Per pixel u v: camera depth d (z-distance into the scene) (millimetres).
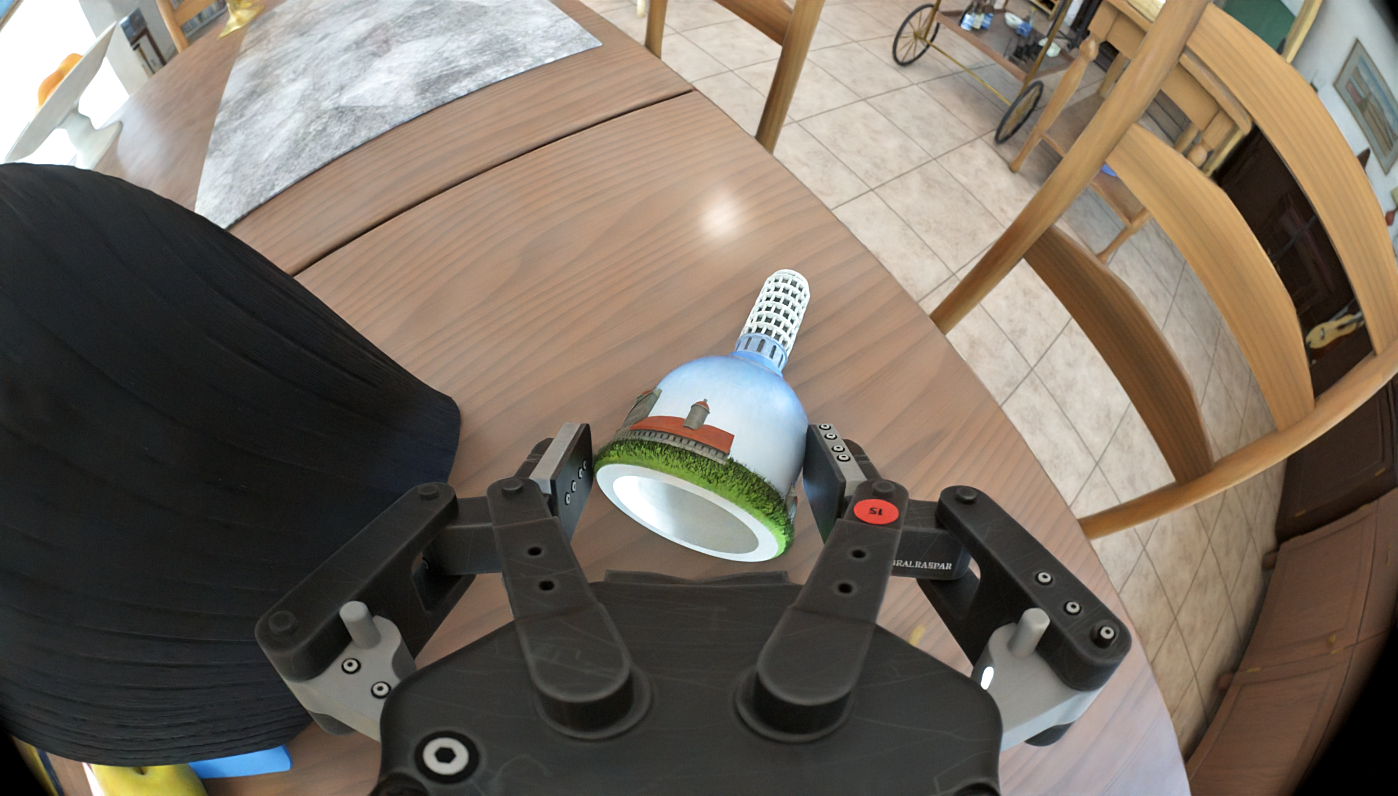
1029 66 1322
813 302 210
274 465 79
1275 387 167
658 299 209
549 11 334
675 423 126
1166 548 762
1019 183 1373
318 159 250
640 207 233
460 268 214
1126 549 783
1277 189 1202
